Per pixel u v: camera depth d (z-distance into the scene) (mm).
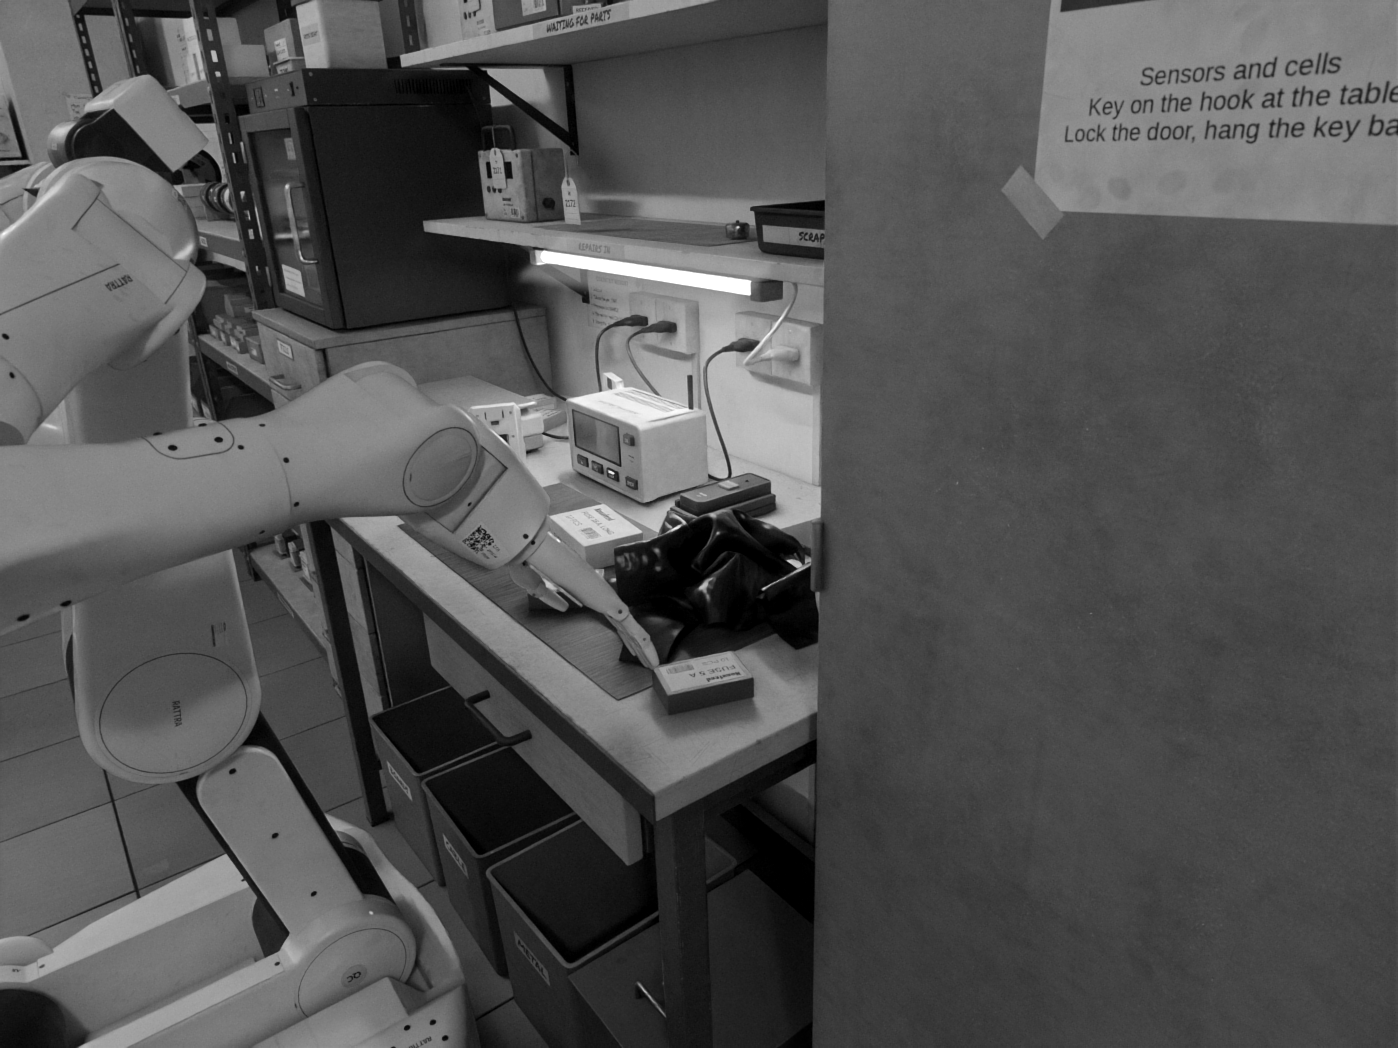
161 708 895
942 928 753
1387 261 403
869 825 795
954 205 571
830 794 828
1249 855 524
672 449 1362
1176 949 579
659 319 1610
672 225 1428
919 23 558
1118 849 595
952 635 662
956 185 566
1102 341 517
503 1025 1494
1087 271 513
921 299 609
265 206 1923
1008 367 569
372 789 1916
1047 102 506
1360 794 468
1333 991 506
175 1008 1014
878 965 836
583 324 1881
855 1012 885
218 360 2604
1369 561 438
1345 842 480
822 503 738
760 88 1319
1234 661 503
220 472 564
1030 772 637
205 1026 1017
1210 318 468
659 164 1549
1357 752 464
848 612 746
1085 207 504
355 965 1109
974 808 689
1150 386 501
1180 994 585
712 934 1299
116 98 775
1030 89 513
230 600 905
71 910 1754
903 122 585
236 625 915
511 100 1641
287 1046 1042
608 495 1414
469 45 1398
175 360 845
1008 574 609
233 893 1170
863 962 854
